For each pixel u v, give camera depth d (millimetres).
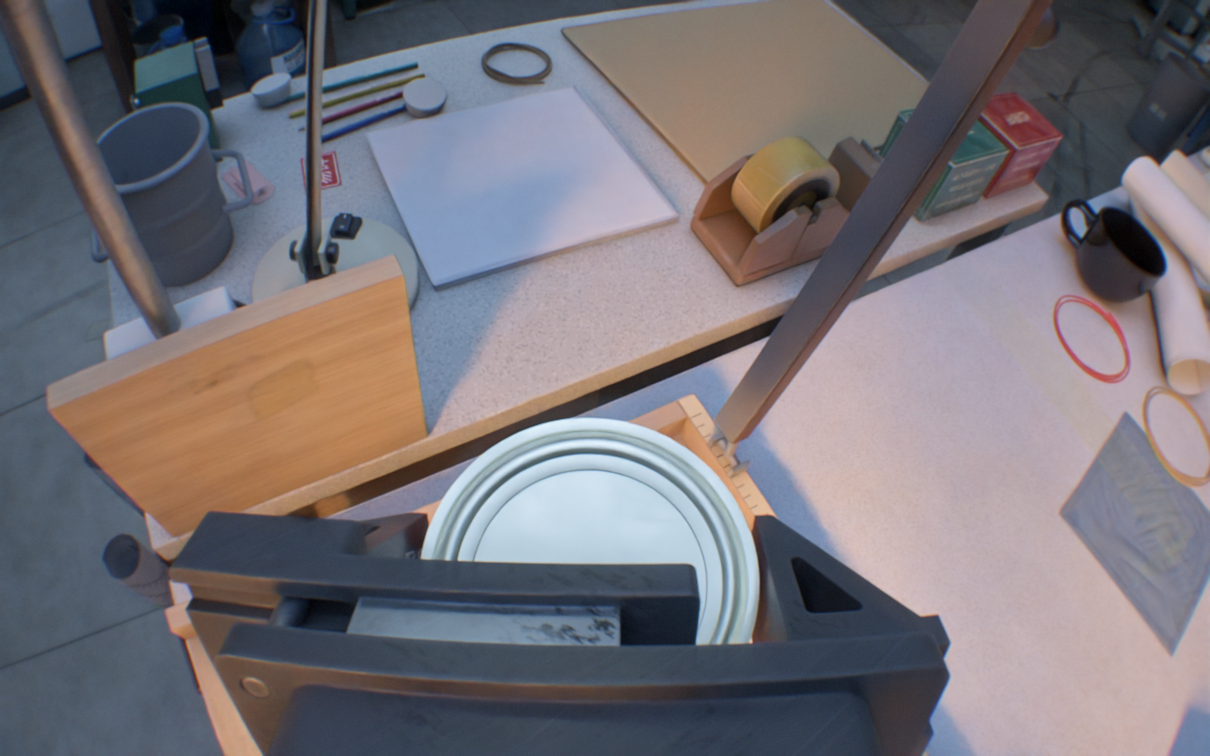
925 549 589
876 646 91
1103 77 3008
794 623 128
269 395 423
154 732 1027
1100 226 757
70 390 332
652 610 104
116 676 1065
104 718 1017
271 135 744
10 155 1740
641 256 702
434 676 88
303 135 748
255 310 376
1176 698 520
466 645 93
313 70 484
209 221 591
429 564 108
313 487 535
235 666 90
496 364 614
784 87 896
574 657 92
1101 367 744
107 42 1383
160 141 584
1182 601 580
